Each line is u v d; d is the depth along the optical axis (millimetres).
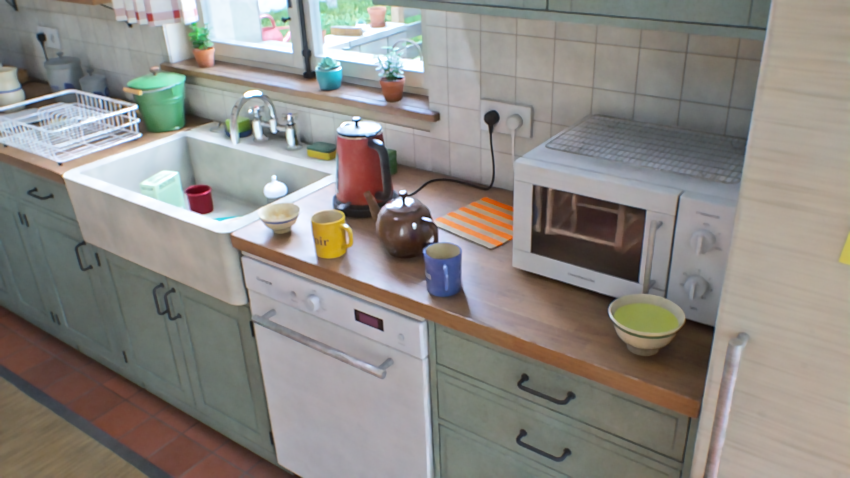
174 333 2349
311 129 2440
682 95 1665
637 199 1393
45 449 2495
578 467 1514
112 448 2487
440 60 2021
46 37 3189
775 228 1025
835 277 1003
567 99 1840
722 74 1595
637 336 1302
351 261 1720
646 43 1667
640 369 1320
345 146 1876
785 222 1013
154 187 2237
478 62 1951
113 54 2956
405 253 1707
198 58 2651
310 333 1874
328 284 1751
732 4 1238
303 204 2021
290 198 2061
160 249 2103
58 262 2672
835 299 1015
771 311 1076
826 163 952
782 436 1147
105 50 2979
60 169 2331
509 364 1514
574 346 1389
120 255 2270
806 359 1074
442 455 1773
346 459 2011
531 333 1432
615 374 1319
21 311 3098
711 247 1327
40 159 2421
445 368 1640
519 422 1565
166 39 2715
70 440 2530
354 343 1780
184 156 2606
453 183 2116
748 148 1006
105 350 2734
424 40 2159
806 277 1026
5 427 2602
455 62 1995
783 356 1093
